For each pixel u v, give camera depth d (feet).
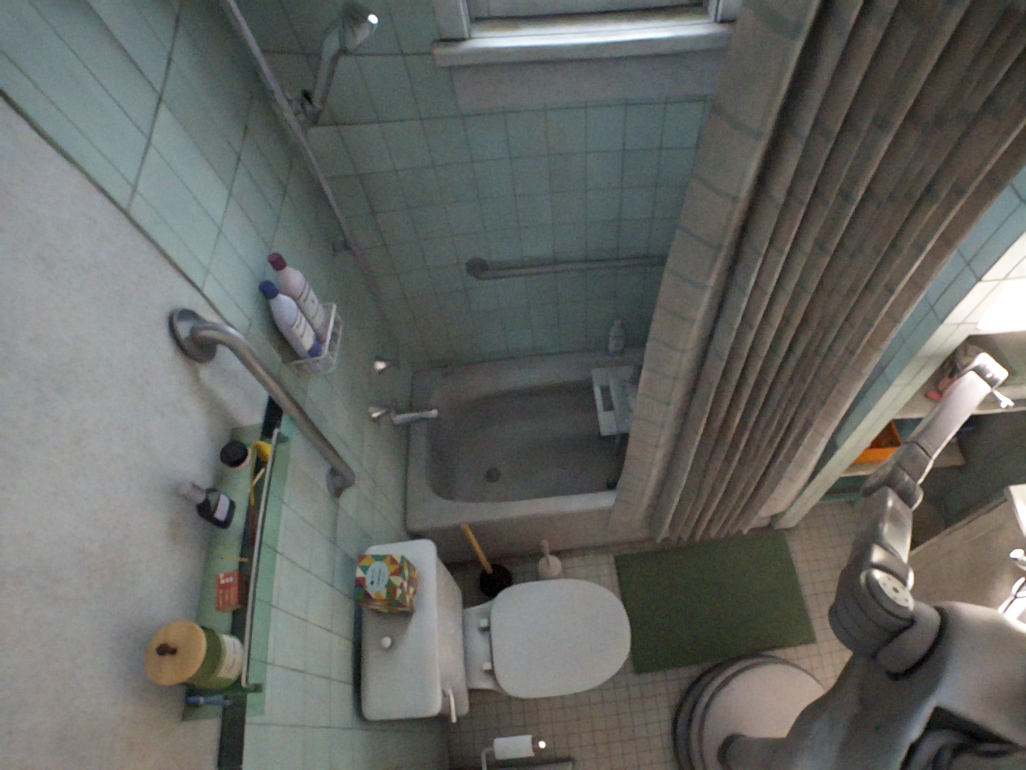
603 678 4.774
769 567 6.659
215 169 2.492
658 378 3.593
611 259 4.910
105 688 1.609
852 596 2.365
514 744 3.968
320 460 3.529
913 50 1.741
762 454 4.580
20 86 1.715
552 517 5.657
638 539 6.763
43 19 1.860
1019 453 4.990
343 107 3.403
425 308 5.368
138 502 1.823
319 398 3.563
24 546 1.440
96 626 1.603
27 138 1.698
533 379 6.517
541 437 7.134
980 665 1.913
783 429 4.114
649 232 4.795
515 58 3.175
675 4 3.310
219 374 2.389
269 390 2.583
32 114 1.718
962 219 2.398
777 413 3.904
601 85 3.447
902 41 1.656
